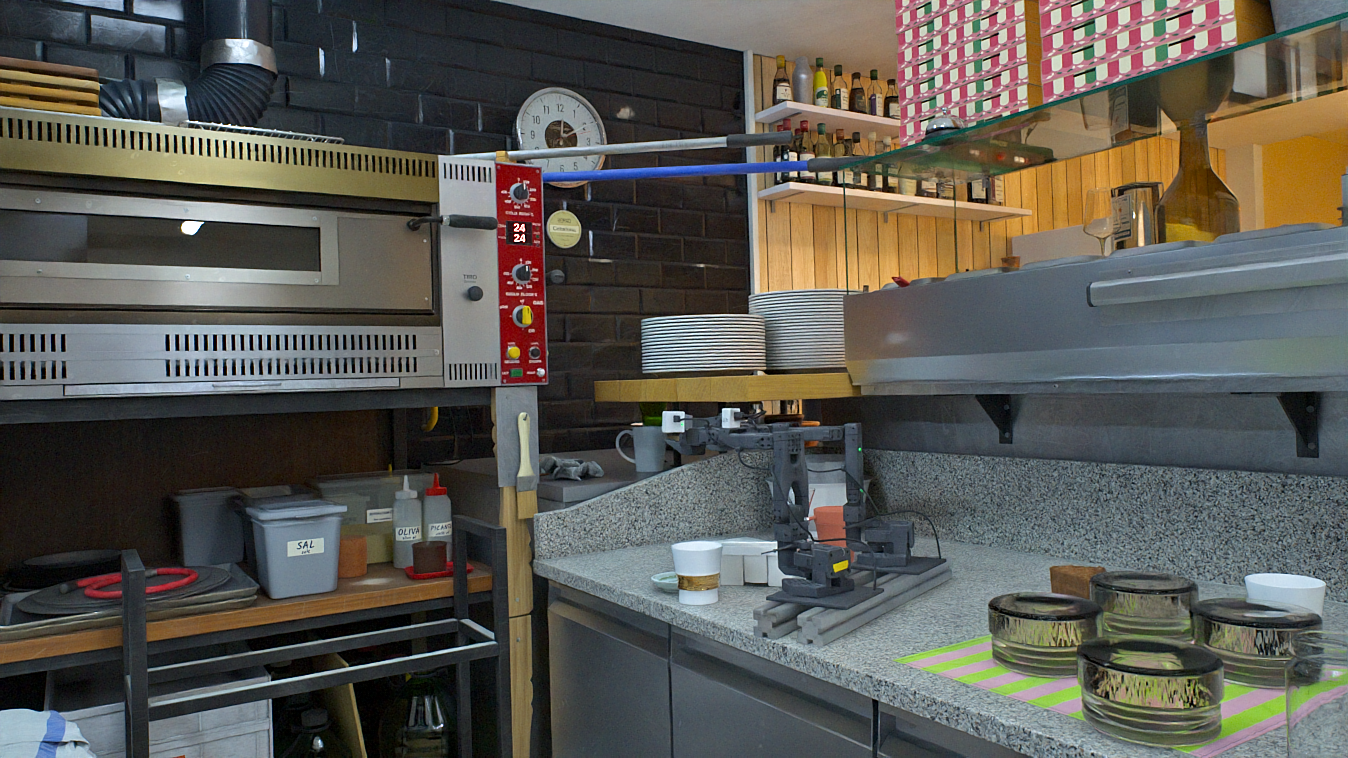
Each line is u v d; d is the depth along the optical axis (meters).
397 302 2.015
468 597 2.221
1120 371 1.562
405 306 2.024
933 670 1.218
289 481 2.773
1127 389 1.574
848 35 3.640
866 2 3.325
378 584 2.170
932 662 1.252
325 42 2.913
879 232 4.162
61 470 2.472
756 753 1.465
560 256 3.329
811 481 2.218
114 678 2.336
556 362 3.304
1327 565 1.509
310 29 2.890
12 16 2.485
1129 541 1.790
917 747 1.207
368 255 1.985
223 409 1.860
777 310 2.420
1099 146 1.946
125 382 1.722
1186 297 1.446
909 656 1.282
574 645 1.992
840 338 2.380
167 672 1.845
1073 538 1.890
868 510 2.375
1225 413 1.677
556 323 3.308
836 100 3.849
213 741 1.951
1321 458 1.549
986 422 2.114
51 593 1.972
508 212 2.139
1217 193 1.901
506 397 2.146
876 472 2.349
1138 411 1.813
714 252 3.681
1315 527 1.522
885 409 2.375
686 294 3.608
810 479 2.219
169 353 1.761
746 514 2.372
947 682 1.171
